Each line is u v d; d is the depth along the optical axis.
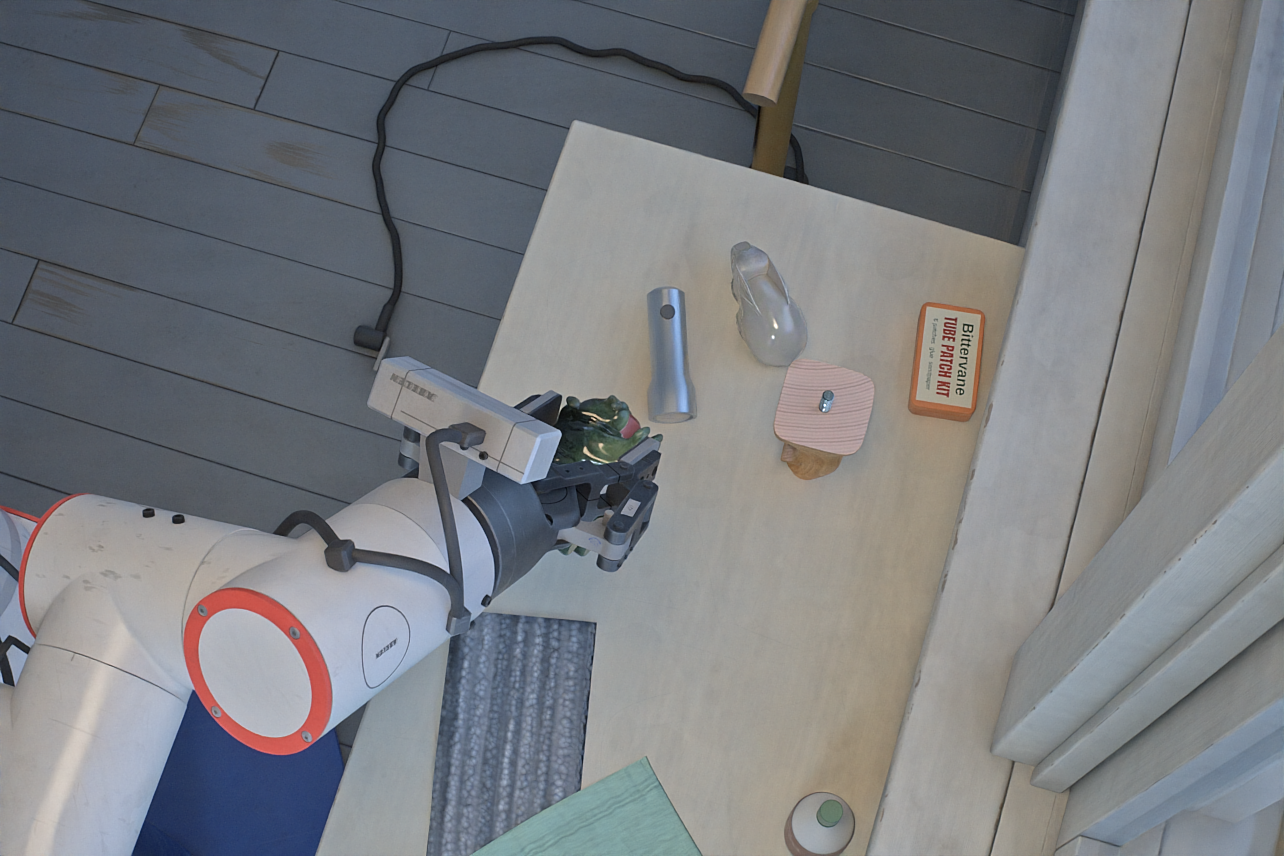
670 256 1.504
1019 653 1.288
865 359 1.480
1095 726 1.112
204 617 0.890
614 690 1.397
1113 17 1.471
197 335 2.263
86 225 2.305
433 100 2.365
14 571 1.339
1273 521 0.790
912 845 1.271
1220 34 1.470
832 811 1.266
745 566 1.428
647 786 1.373
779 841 1.365
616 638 1.409
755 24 2.408
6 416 2.227
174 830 2.070
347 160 2.338
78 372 2.246
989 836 1.274
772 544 1.433
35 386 2.240
